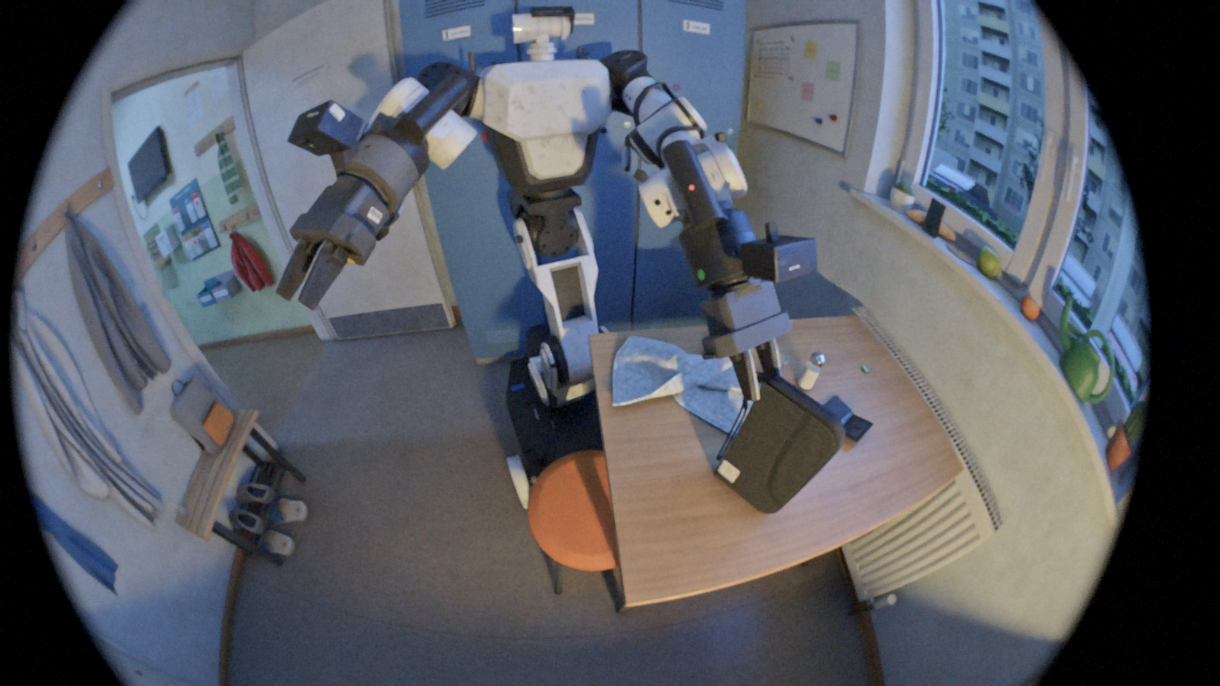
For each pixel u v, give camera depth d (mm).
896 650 453
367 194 260
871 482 437
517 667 748
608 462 532
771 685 604
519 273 1412
